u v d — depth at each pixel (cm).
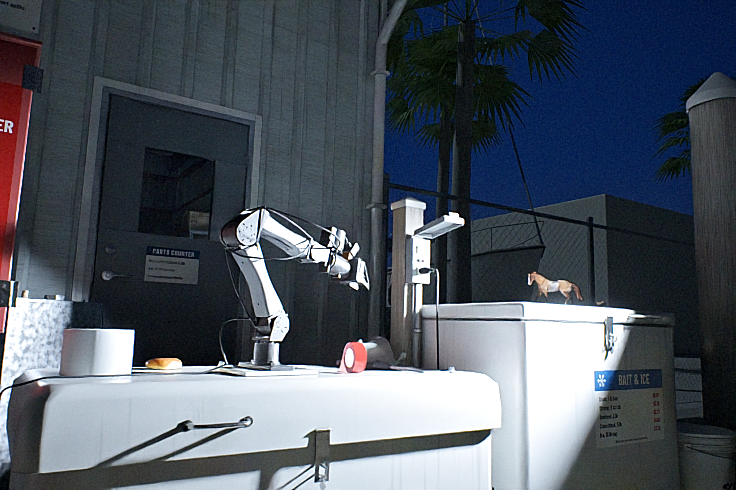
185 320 327.3
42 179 296.8
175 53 342.9
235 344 343.3
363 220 405.6
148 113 328.0
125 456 108.8
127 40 328.1
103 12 319.9
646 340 215.6
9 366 208.5
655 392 215.2
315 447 130.5
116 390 111.4
